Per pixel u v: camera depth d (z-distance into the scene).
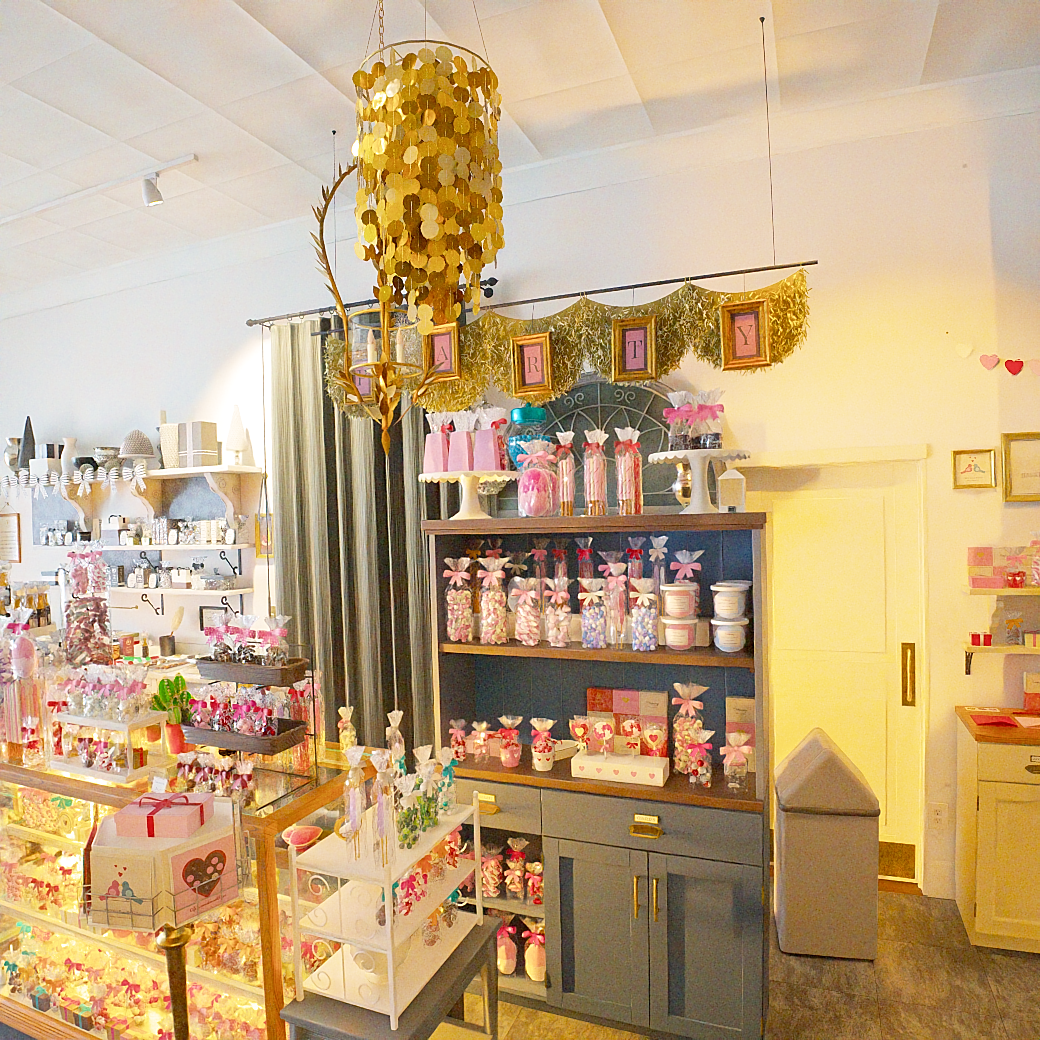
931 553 3.131
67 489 4.981
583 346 2.870
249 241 4.478
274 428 4.317
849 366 3.245
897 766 3.268
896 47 2.737
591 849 2.347
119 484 5.059
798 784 2.752
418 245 1.607
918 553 3.223
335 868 1.738
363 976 1.823
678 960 2.250
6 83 2.767
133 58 2.680
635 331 2.757
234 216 4.223
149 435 4.934
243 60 2.746
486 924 2.120
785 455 3.347
